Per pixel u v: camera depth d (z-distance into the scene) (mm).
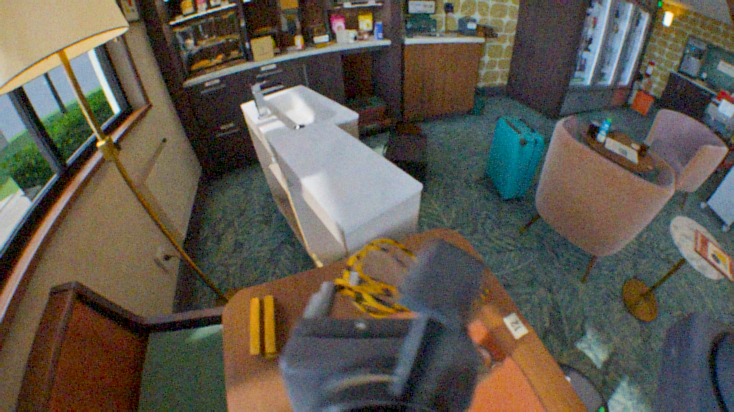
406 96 2368
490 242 1498
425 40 2032
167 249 1213
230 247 1572
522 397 342
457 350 121
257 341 424
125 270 815
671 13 2653
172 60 1428
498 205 1730
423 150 1840
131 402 446
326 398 92
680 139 1494
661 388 181
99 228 718
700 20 2130
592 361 873
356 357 122
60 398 254
